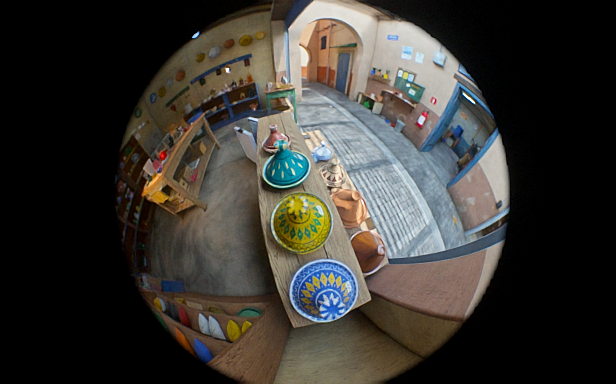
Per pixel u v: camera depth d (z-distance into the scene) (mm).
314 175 544
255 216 1194
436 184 1527
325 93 3592
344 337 320
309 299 225
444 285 117
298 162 459
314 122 2165
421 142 1874
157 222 936
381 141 1975
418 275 271
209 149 1526
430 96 1029
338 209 655
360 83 2559
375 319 337
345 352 197
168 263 675
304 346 298
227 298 653
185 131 803
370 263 489
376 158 1693
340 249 390
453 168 1970
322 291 222
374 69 1890
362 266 509
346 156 1667
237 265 922
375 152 1767
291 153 434
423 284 201
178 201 924
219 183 1399
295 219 299
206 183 1399
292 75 2056
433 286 154
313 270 299
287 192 498
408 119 1954
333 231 422
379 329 277
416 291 196
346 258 373
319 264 325
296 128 749
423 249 983
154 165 385
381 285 387
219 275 832
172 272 634
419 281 233
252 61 1341
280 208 379
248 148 1335
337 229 426
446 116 967
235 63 1186
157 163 417
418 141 1950
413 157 1837
